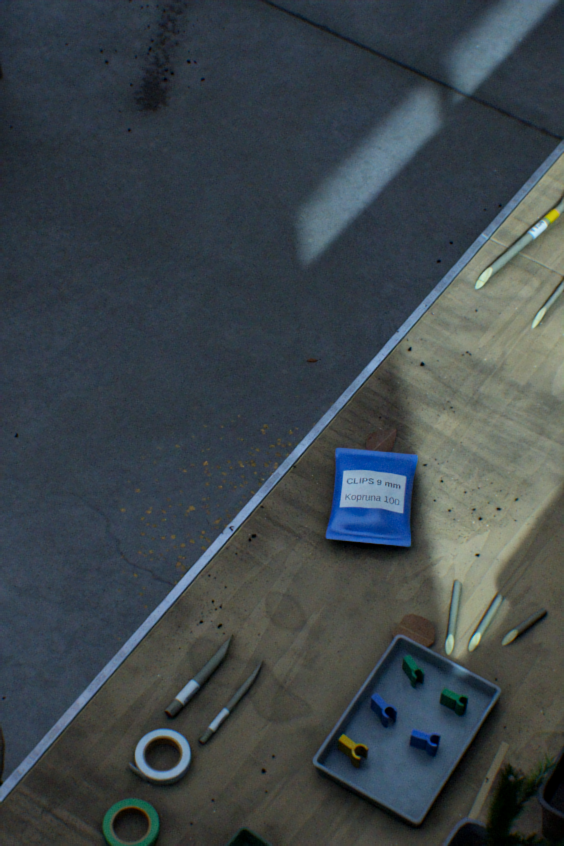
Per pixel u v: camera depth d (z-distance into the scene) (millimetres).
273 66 3531
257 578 1781
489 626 1747
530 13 3635
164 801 1631
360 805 1629
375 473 1827
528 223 2087
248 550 1802
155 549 2820
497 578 1782
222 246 3228
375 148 3388
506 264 2047
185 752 1647
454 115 3445
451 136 3409
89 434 2962
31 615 2744
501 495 1845
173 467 2920
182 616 1753
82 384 3028
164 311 3131
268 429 2969
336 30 3600
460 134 3412
